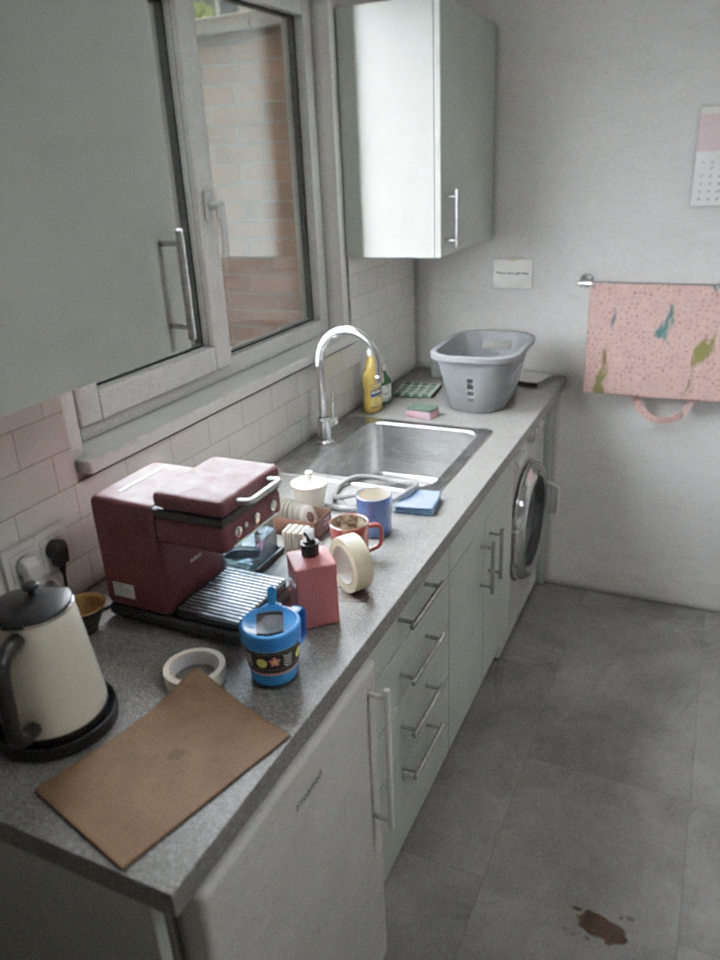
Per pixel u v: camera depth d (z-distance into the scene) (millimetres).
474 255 2872
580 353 2842
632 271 2660
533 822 2081
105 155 1041
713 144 2409
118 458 1549
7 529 1355
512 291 2862
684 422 2775
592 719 2452
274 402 2143
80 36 975
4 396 942
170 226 1182
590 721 2444
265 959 1137
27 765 1093
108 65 1025
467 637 2170
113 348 1104
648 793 2156
